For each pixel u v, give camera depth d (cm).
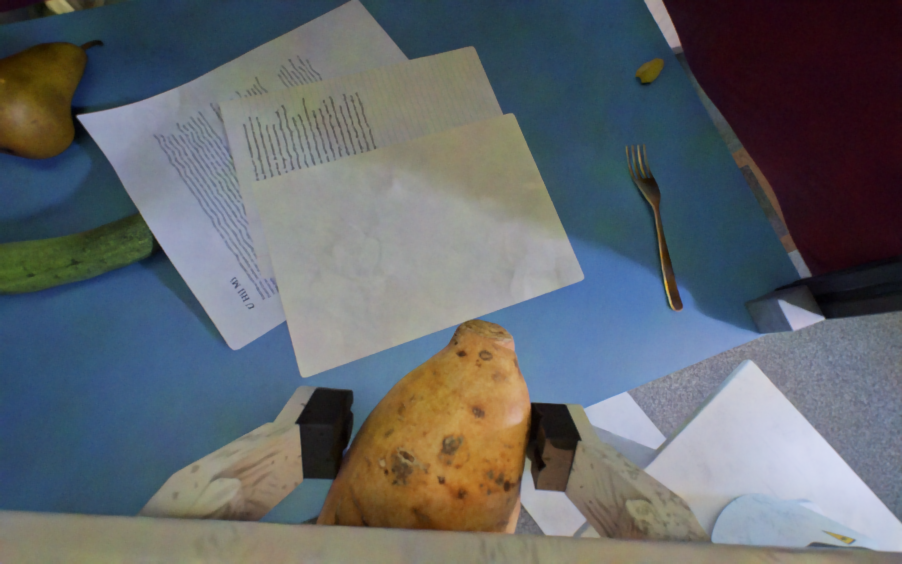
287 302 34.2
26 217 34.5
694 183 40.4
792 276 38.6
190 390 32.0
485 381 9.4
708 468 45.1
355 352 33.6
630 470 8.1
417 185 37.9
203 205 34.9
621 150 40.8
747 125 40.7
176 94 38.5
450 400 9.1
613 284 37.0
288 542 5.2
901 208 30.3
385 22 42.7
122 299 33.4
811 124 35.1
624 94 42.6
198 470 7.0
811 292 34.4
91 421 30.9
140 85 38.6
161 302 33.5
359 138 38.8
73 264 30.5
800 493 45.2
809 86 34.1
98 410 31.1
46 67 33.3
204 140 37.5
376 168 38.0
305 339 33.6
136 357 32.3
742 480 45.1
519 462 9.3
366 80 40.5
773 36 35.1
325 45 41.3
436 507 8.2
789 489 45.2
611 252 37.8
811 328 117.6
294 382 32.7
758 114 39.2
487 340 10.3
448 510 8.2
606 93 42.5
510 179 38.8
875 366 116.1
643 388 109.4
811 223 37.3
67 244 30.3
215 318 32.8
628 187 39.7
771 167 40.1
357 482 8.9
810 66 33.5
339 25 42.1
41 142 32.8
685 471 44.8
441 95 40.7
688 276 37.7
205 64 39.7
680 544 5.8
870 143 31.6
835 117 33.2
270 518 30.1
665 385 110.1
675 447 45.4
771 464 45.7
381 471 8.7
